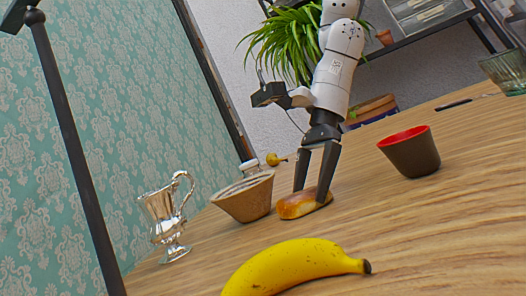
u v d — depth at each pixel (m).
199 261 0.702
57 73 0.516
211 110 1.606
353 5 0.893
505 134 0.694
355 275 0.424
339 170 0.926
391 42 1.863
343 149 1.171
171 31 1.656
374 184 0.705
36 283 0.664
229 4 2.587
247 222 0.809
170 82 1.418
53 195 0.773
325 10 0.918
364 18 2.240
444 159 0.681
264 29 2.008
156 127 1.196
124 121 1.076
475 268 0.369
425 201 0.539
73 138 0.487
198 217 1.100
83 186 0.469
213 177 1.348
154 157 1.114
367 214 0.578
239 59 2.513
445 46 2.064
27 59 0.887
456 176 0.584
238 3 2.561
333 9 0.902
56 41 0.999
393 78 2.145
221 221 0.931
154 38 1.483
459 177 0.576
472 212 0.463
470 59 2.014
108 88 1.086
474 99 1.092
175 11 1.813
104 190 0.892
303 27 1.933
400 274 0.394
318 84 0.819
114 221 0.873
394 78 2.143
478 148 0.670
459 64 2.029
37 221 0.718
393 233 0.483
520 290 0.336
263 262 0.460
